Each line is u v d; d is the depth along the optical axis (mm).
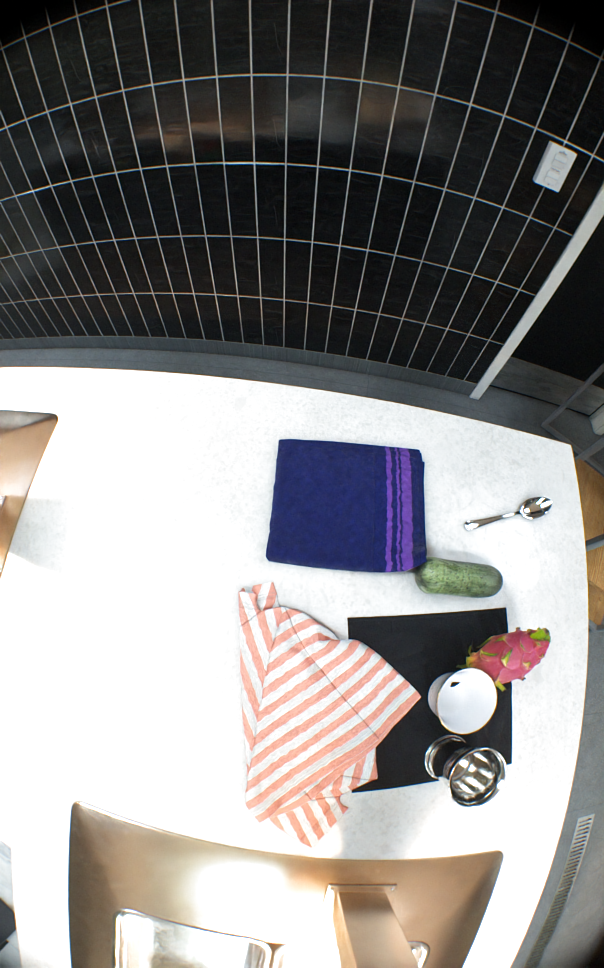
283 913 328
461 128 634
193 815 393
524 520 568
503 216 863
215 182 930
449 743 415
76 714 435
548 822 376
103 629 485
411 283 1228
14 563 512
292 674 468
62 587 504
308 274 1278
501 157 679
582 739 1153
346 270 1232
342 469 572
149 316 1580
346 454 582
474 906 320
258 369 1777
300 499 552
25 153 722
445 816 395
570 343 1362
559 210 764
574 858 937
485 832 380
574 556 546
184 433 606
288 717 449
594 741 1144
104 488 566
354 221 1026
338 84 585
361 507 550
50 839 348
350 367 1762
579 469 1100
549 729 439
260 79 586
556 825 372
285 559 519
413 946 310
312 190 936
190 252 1222
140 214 1049
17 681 443
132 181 912
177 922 309
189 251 1217
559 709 451
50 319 1603
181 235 1146
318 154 811
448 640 495
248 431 610
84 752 414
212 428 610
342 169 850
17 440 591
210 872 354
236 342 1710
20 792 373
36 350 1839
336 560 520
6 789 370
